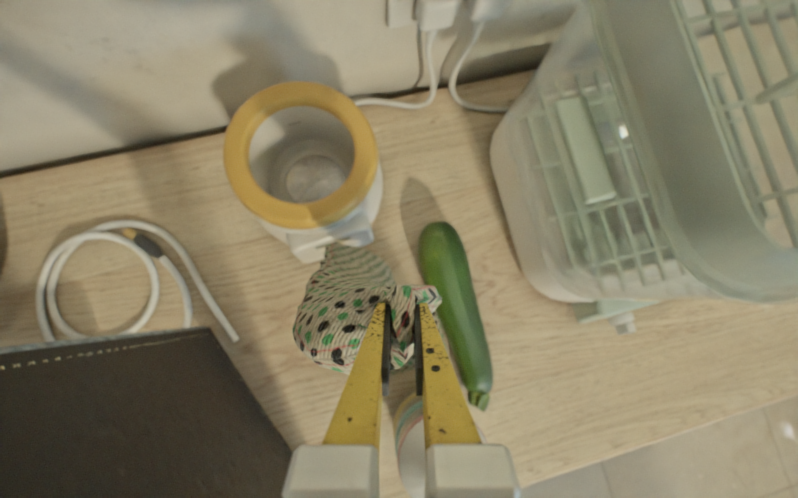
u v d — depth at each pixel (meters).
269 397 0.420
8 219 0.422
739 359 0.470
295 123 0.365
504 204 0.448
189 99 0.401
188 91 0.389
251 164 0.333
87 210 0.430
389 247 0.452
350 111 0.328
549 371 0.449
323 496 0.076
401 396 0.432
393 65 0.435
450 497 0.076
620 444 0.445
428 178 0.468
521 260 0.439
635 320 0.466
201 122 0.447
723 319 0.475
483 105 0.486
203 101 0.411
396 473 0.420
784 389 0.470
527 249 0.416
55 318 0.406
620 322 0.410
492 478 0.078
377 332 0.127
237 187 0.311
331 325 0.143
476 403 0.410
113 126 0.412
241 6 0.307
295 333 0.160
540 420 0.441
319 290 0.189
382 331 0.127
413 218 0.459
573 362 0.453
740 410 0.462
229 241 0.438
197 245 0.435
